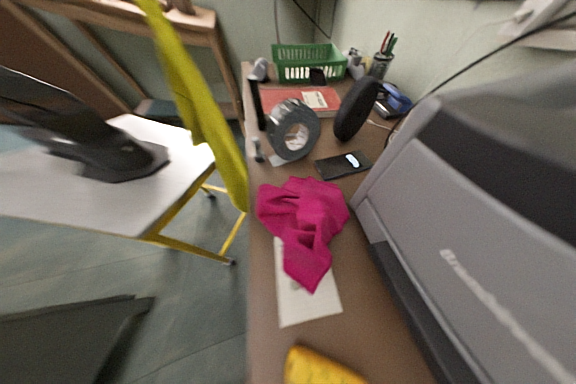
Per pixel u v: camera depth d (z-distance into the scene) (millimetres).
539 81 150
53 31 1314
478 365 158
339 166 384
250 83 372
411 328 181
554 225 102
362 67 683
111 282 886
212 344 748
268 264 252
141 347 752
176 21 1020
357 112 386
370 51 787
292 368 174
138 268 920
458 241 140
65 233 1031
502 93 146
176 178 491
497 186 116
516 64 399
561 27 337
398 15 644
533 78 152
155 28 225
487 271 129
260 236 279
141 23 1038
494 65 424
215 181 1315
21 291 881
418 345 178
